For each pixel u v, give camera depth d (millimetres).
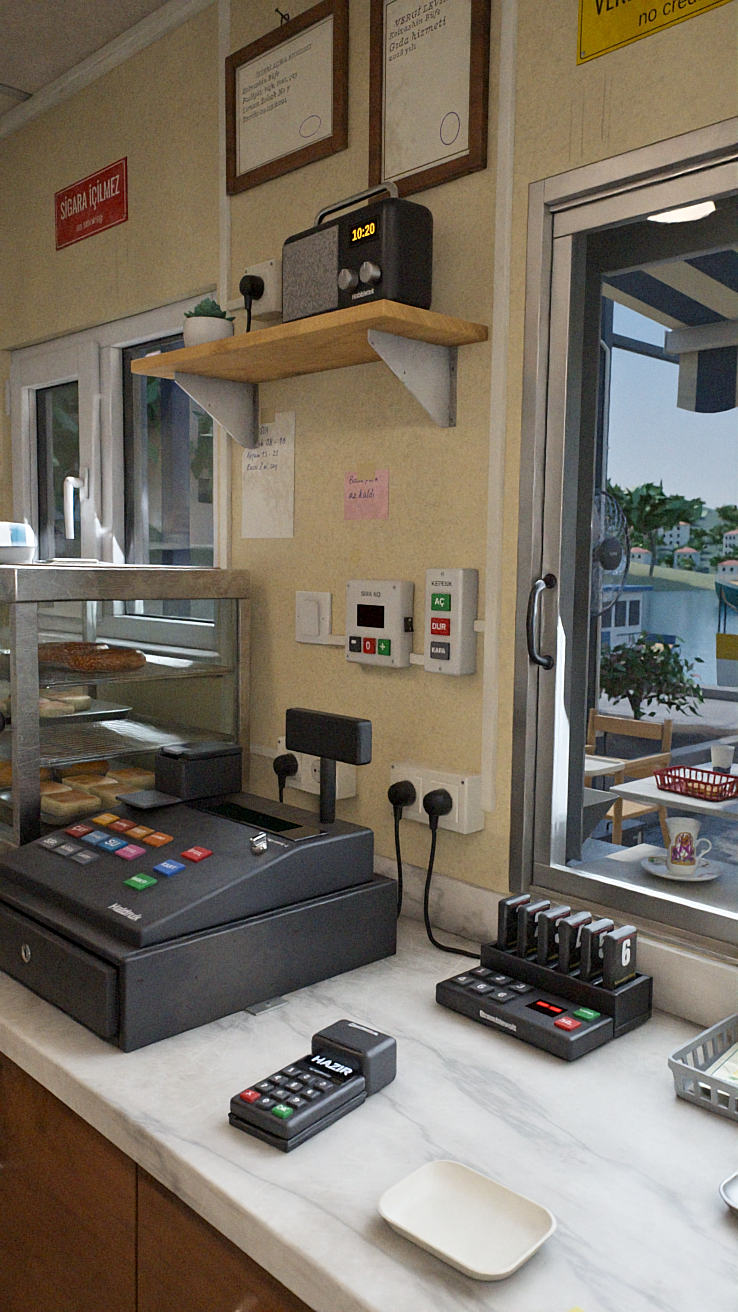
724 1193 867
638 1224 845
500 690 1415
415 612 1525
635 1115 1008
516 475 1375
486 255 1391
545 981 1224
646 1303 757
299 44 1626
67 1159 1143
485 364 1403
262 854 1276
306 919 1281
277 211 1702
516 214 1352
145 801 1473
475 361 1415
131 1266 1050
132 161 2009
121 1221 1061
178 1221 980
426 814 1472
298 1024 1189
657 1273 788
